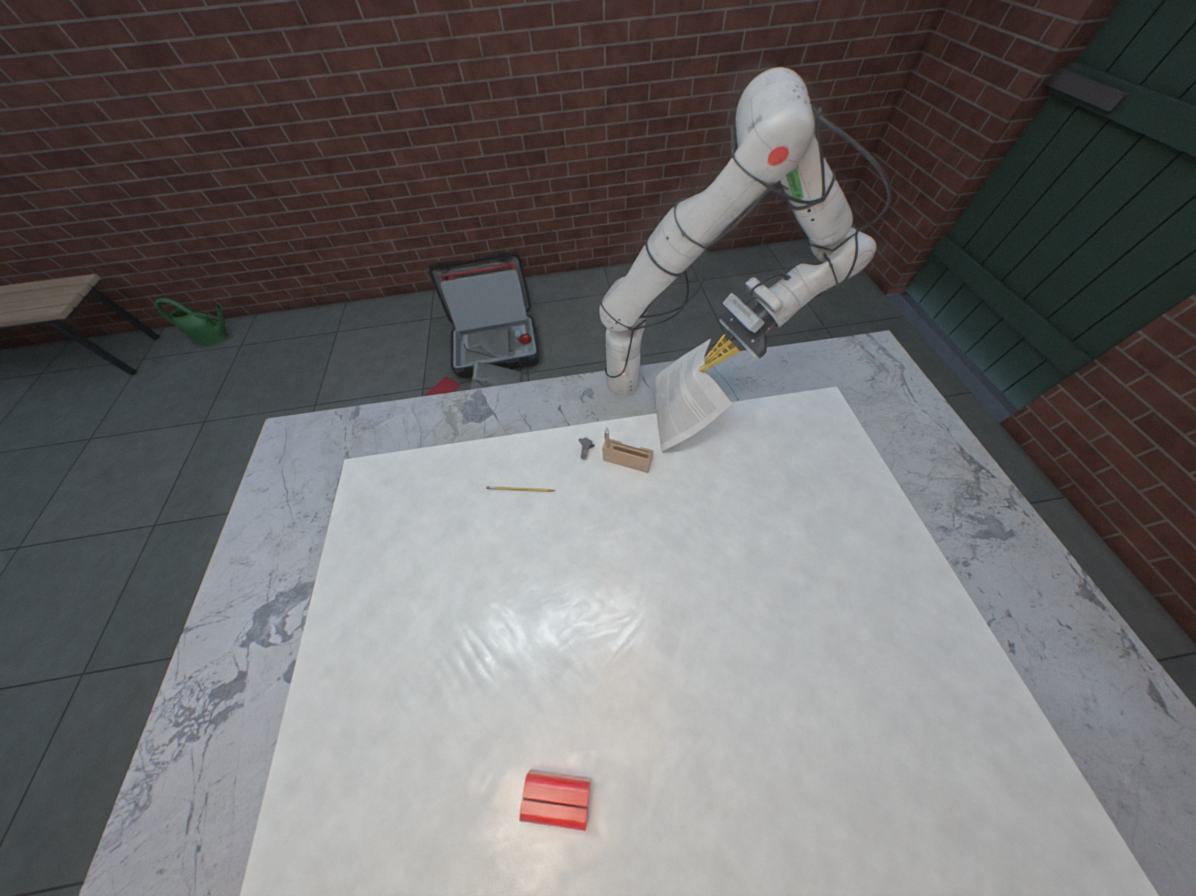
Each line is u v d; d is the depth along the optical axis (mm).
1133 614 1428
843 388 1080
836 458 962
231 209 2066
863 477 932
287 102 1755
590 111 1962
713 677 726
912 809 619
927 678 711
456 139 1970
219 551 902
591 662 748
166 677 766
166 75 1626
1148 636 1389
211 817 651
